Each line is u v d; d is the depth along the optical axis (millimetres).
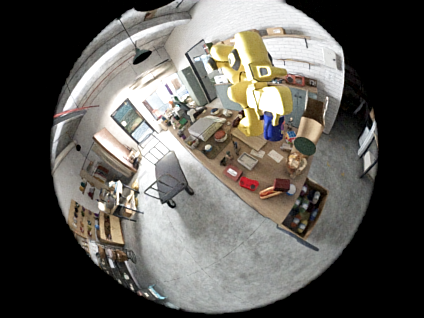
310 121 252
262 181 476
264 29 559
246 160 578
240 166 588
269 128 299
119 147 2658
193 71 2748
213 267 662
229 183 547
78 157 1170
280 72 144
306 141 298
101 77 919
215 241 950
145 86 2723
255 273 436
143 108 3119
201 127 875
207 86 3401
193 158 2106
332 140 940
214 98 3873
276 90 168
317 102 282
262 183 469
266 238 755
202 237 1036
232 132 720
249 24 594
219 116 1006
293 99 1120
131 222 1529
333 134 967
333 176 684
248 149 641
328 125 950
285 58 830
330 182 681
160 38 1413
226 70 502
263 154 571
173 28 1156
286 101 171
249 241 813
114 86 1822
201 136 823
